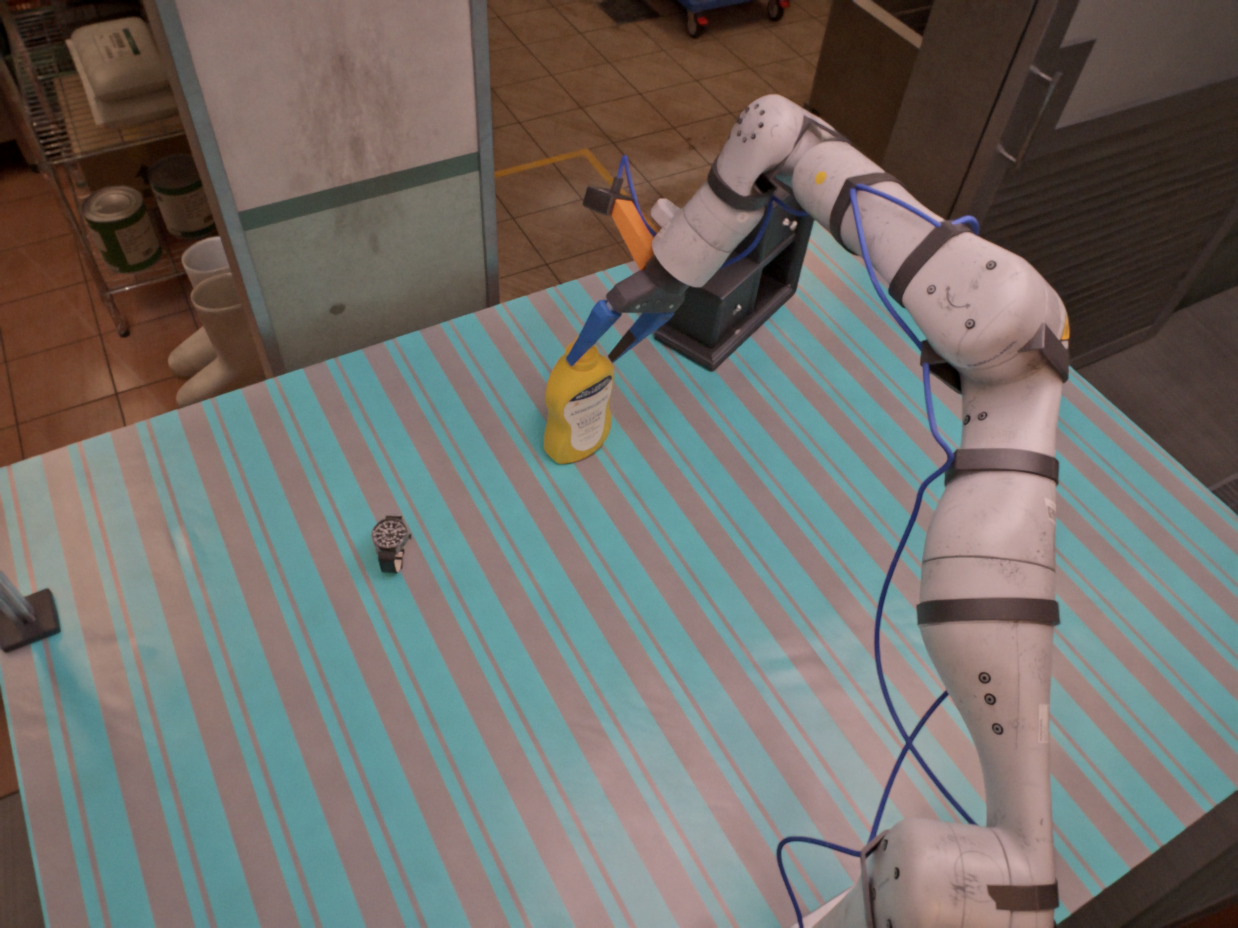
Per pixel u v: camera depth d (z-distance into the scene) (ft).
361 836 3.009
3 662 3.308
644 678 3.405
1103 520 3.960
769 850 3.047
